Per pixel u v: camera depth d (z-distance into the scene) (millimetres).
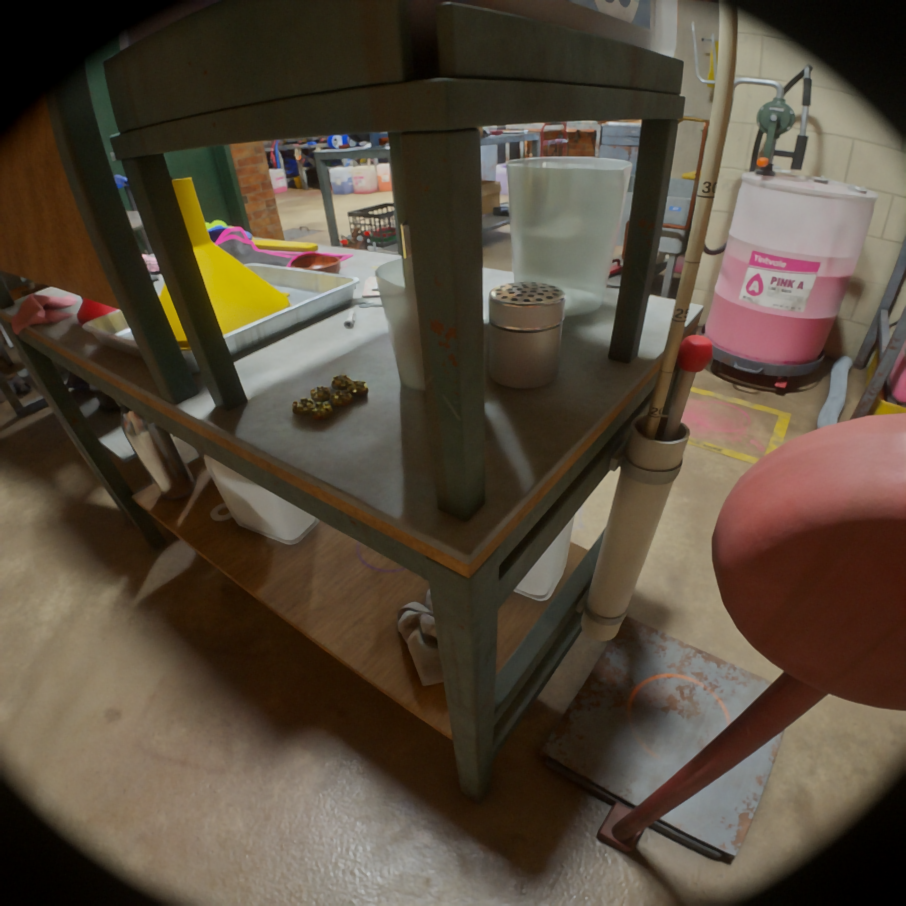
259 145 3680
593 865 726
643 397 569
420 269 228
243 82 216
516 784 847
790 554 234
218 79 224
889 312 1879
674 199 2218
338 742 924
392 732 938
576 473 462
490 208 4106
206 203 3698
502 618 905
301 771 878
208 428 463
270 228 4085
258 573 1017
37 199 437
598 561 674
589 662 1040
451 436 288
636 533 588
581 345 553
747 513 253
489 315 456
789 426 1708
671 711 881
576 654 1057
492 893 701
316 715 970
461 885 714
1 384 1934
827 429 235
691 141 3633
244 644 1111
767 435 1670
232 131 241
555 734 863
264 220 4009
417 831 788
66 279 510
